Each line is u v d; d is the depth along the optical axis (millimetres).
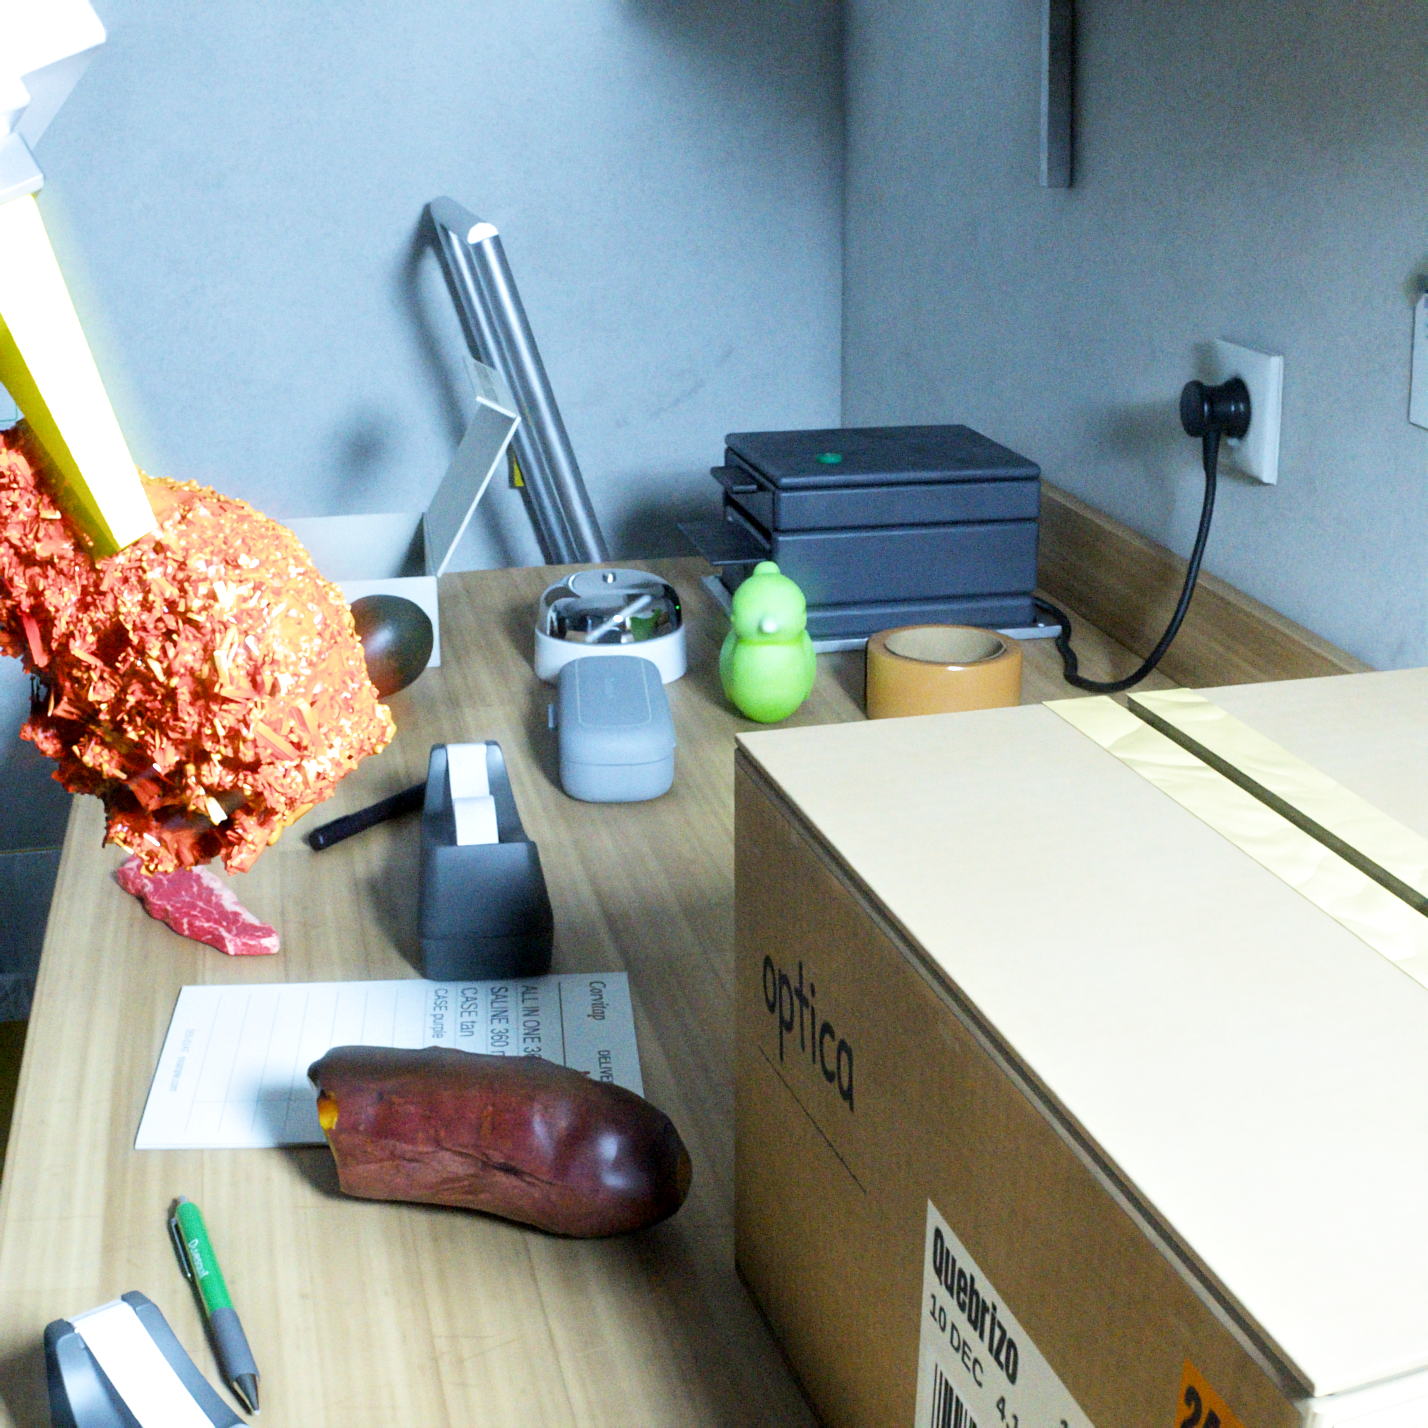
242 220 1977
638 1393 640
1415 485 1078
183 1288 688
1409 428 1078
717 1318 681
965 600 1465
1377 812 574
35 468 317
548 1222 709
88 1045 864
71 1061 849
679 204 2079
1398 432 1090
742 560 1437
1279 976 473
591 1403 634
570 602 1347
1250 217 1236
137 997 911
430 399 2084
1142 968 479
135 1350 555
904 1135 517
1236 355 1254
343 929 988
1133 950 489
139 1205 740
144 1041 869
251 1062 849
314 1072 736
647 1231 734
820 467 1425
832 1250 588
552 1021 891
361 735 342
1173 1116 411
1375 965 477
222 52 1916
